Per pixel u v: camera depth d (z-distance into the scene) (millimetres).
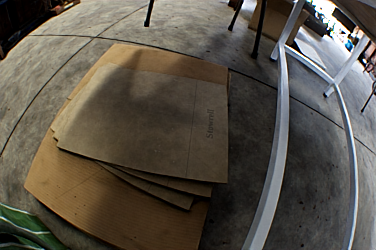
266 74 750
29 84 524
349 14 339
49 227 278
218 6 1292
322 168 505
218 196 419
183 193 339
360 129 732
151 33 805
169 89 475
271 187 308
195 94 479
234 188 436
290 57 950
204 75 548
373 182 488
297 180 467
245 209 405
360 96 1098
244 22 1138
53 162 320
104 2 1142
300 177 474
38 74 563
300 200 427
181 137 400
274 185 311
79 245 281
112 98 433
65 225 300
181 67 555
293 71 843
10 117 418
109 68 496
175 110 439
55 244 226
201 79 535
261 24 630
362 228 324
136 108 426
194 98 470
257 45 739
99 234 261
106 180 330
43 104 483
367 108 1012
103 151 352
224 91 503
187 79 508
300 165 500
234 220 386
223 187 435
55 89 529
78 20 898
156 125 408
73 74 582
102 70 488
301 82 797
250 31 1040
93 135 368
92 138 363
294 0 2220
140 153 364
